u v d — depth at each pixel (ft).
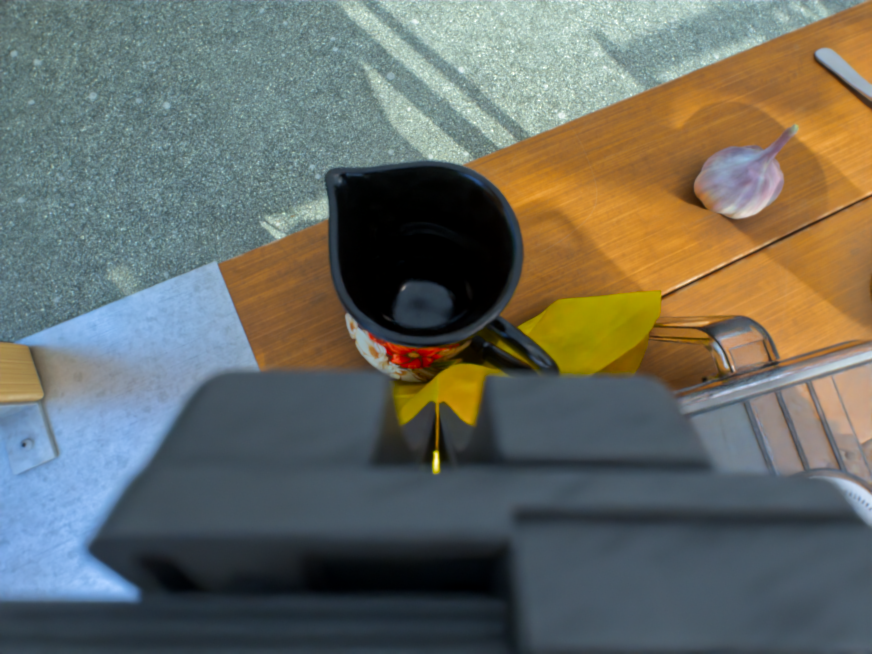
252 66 4.191
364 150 4.112
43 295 3.680
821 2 4.788
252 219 3.919
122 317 0.894
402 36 4.361
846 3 4.808
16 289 3.674
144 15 4.213
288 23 4.301
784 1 4.757
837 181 1.069
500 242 0.487
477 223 0.523
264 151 4.044
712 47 4.585
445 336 0.442
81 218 3.818
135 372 0.877
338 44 4.296
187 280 0.917
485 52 4.391
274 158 4.038
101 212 3.840
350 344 0.919
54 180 3.863
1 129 3.914
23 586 0.797
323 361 0.909
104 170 3.910
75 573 0.806
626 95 4.410
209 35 4.220
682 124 1.069
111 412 0.860
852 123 1.103
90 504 0.828
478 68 4.353
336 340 0.919
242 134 4.059
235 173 3.986
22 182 3.841
